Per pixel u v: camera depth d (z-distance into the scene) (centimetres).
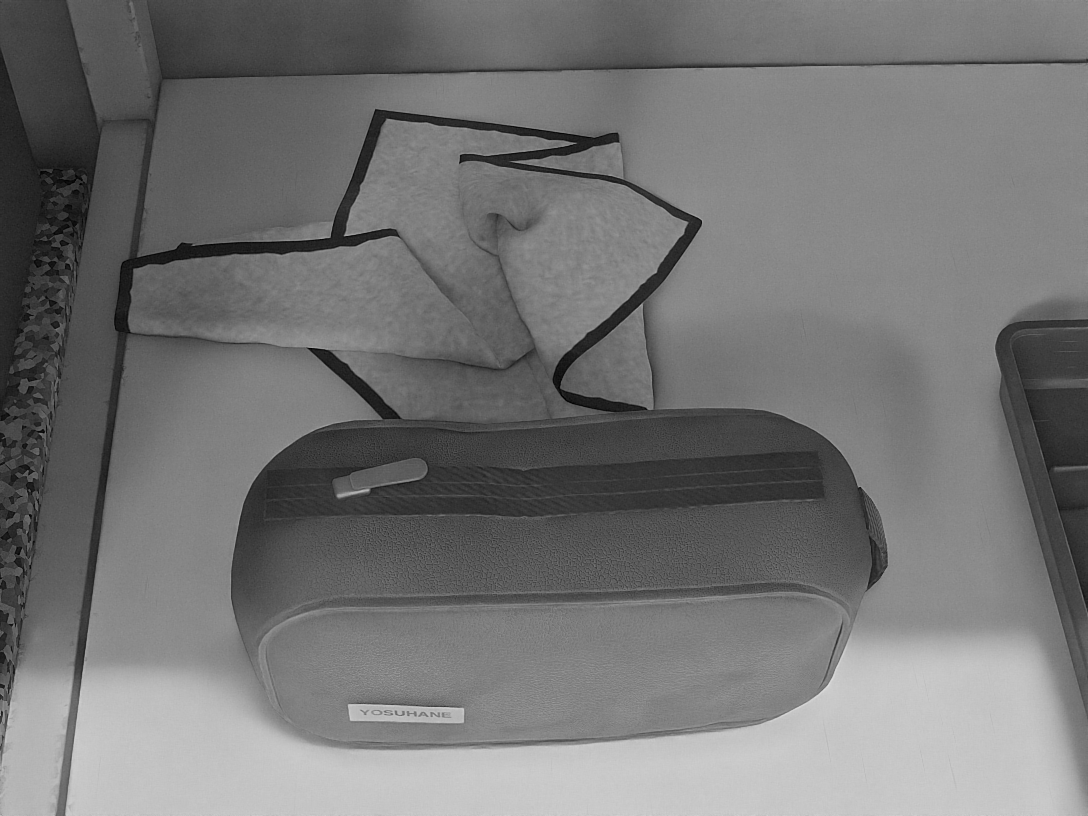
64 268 88.3
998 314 77.1
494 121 84.3
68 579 67.7
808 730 63.8
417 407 72.8
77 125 91.1
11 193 84.4
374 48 88.1
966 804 62.0
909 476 71.3
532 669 55.8
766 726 63.8
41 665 65.3
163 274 77.1
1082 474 68.0
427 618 54.4
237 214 79.9
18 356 84.5
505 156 82.4
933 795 62.2
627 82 86.4
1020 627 66.8
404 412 72.6
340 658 55.1
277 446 71.5
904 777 62.6
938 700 64.7
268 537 55.2
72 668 65.2
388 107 84.8
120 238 79.5
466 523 55.2
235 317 74.8
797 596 55.2
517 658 55.4
